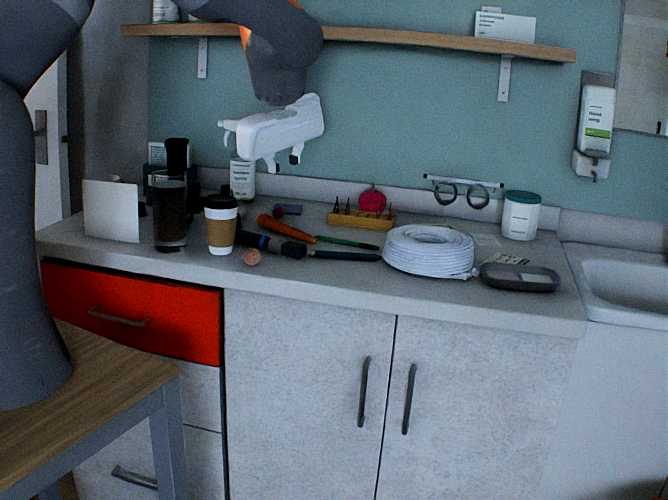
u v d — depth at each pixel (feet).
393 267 3.787
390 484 3.832
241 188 4.933
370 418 3.712
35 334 2.597
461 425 3.577
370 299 3.403
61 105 4.946
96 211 3.938
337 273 3.637
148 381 2.851
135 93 5.383
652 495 3.776
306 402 3.788
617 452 3.746
